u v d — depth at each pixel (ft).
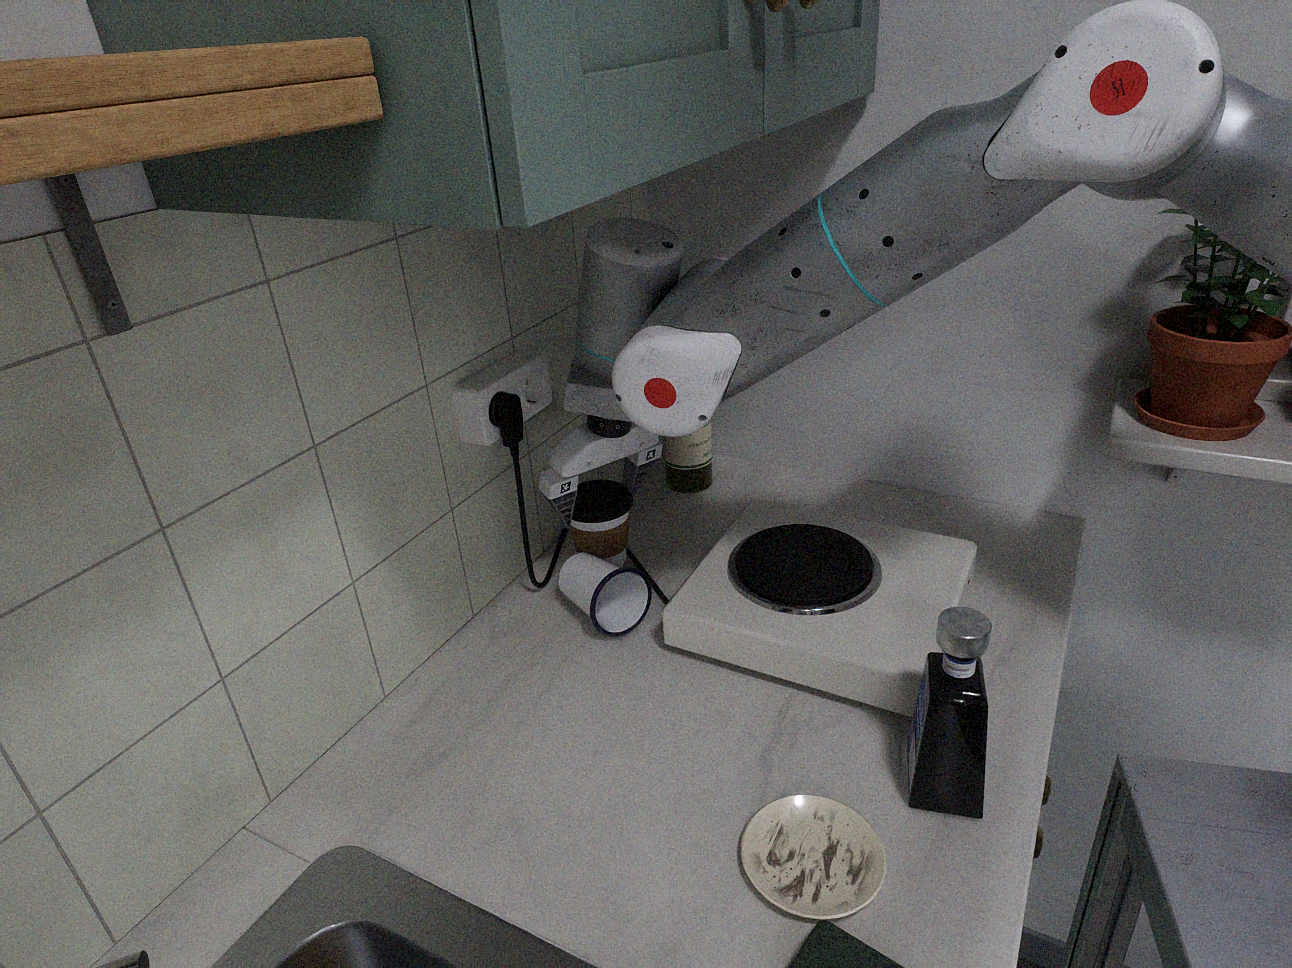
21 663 1.894
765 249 2.206
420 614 3.056
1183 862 2.260
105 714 2.085
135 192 1.937
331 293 2.455
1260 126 1.784
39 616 1.908
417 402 2.848
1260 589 3.466
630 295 2.723
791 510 3.490
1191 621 3.658
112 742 2.114
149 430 2.052
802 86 2.582
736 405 4.253
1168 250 3.086
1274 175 1.730
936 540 3.229
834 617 2.866
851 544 3.173
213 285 2.131
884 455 3.989
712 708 2.817
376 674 2.909
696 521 3.857
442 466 3.018
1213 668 3.706
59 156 1.081
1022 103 1.773
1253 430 2.885
